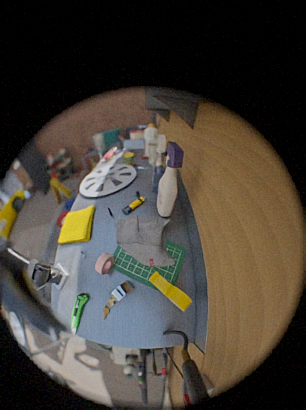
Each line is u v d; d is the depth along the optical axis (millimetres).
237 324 104
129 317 279
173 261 325
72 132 954
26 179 1401
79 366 617
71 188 1827
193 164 256
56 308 264
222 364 85
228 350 94
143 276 323
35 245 1289
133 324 270
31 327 687
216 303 185
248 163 70
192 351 228
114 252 350
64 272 305
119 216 407
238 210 127
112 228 387
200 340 210
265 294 68
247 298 101
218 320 162
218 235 197
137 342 246
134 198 445
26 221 1556
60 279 289
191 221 349
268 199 60
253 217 96
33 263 167
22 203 1856
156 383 595
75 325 238
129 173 507
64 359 611
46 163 1269
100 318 271
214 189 186
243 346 67
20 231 1442
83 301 274
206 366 126
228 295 151
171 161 201
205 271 257
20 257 135
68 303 279
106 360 746
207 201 227
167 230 386
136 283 318
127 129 1064
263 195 67
